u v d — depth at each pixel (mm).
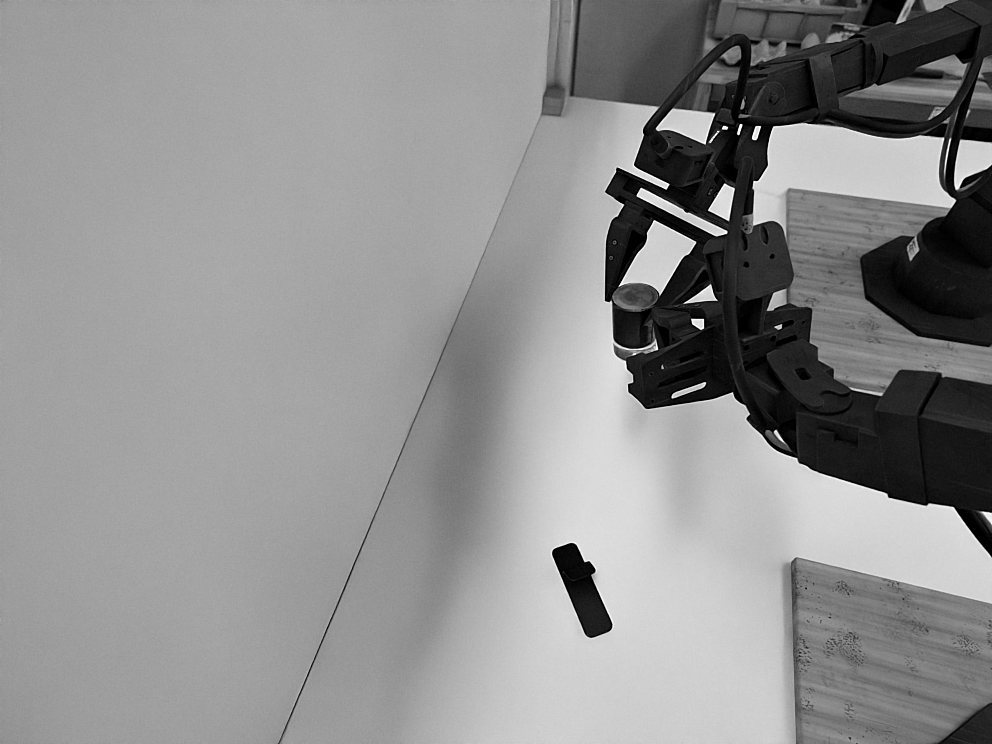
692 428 810
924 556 706
